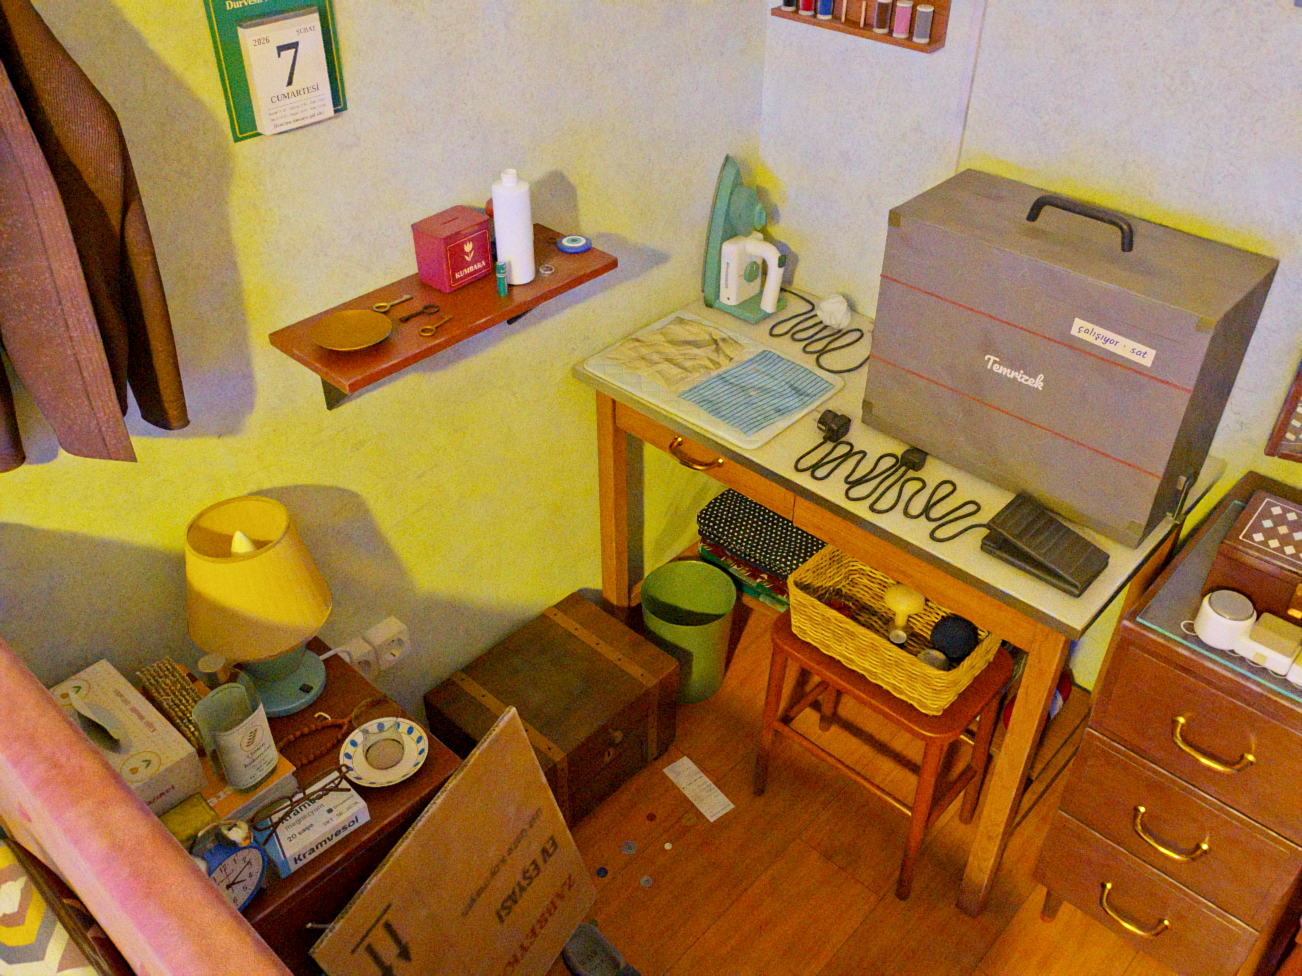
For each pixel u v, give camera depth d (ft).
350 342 4.872
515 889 5.605
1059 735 6.787
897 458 5.811
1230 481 5.913
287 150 4.657
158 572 5.067
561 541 7.283
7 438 4.028
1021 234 5.123
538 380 6.444
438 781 4.976
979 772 6.673
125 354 4.096
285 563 4.796
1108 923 5.857
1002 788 5.805
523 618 7.332
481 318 5.075
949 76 5.969
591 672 6.854
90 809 2.970
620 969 5.960
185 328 4.655
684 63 6.228
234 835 4.248
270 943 4.587
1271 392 5.554
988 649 5.841
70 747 3.136
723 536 7.641
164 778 4.479
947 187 5.544
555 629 7.144
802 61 6.557
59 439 4.127
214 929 2.701
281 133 4.605
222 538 5.081
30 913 3.435
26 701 3.264
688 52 6.215
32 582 4.627
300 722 5.234
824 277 7.177
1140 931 5.529
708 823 6.988
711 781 7.241
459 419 6.097
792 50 6.570
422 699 6.899
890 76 6.208
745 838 6.903
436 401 5.910
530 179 5.739
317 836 4.620
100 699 4.744
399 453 5.870
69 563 4.716
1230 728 4.794
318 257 4.991
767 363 6.511
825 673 6.061
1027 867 6.757
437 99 5.106
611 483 7.002
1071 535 5.165
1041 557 5.034
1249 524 4.860
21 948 3.384
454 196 5.417
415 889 4.907
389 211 5.171
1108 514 5.259
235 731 4.405
